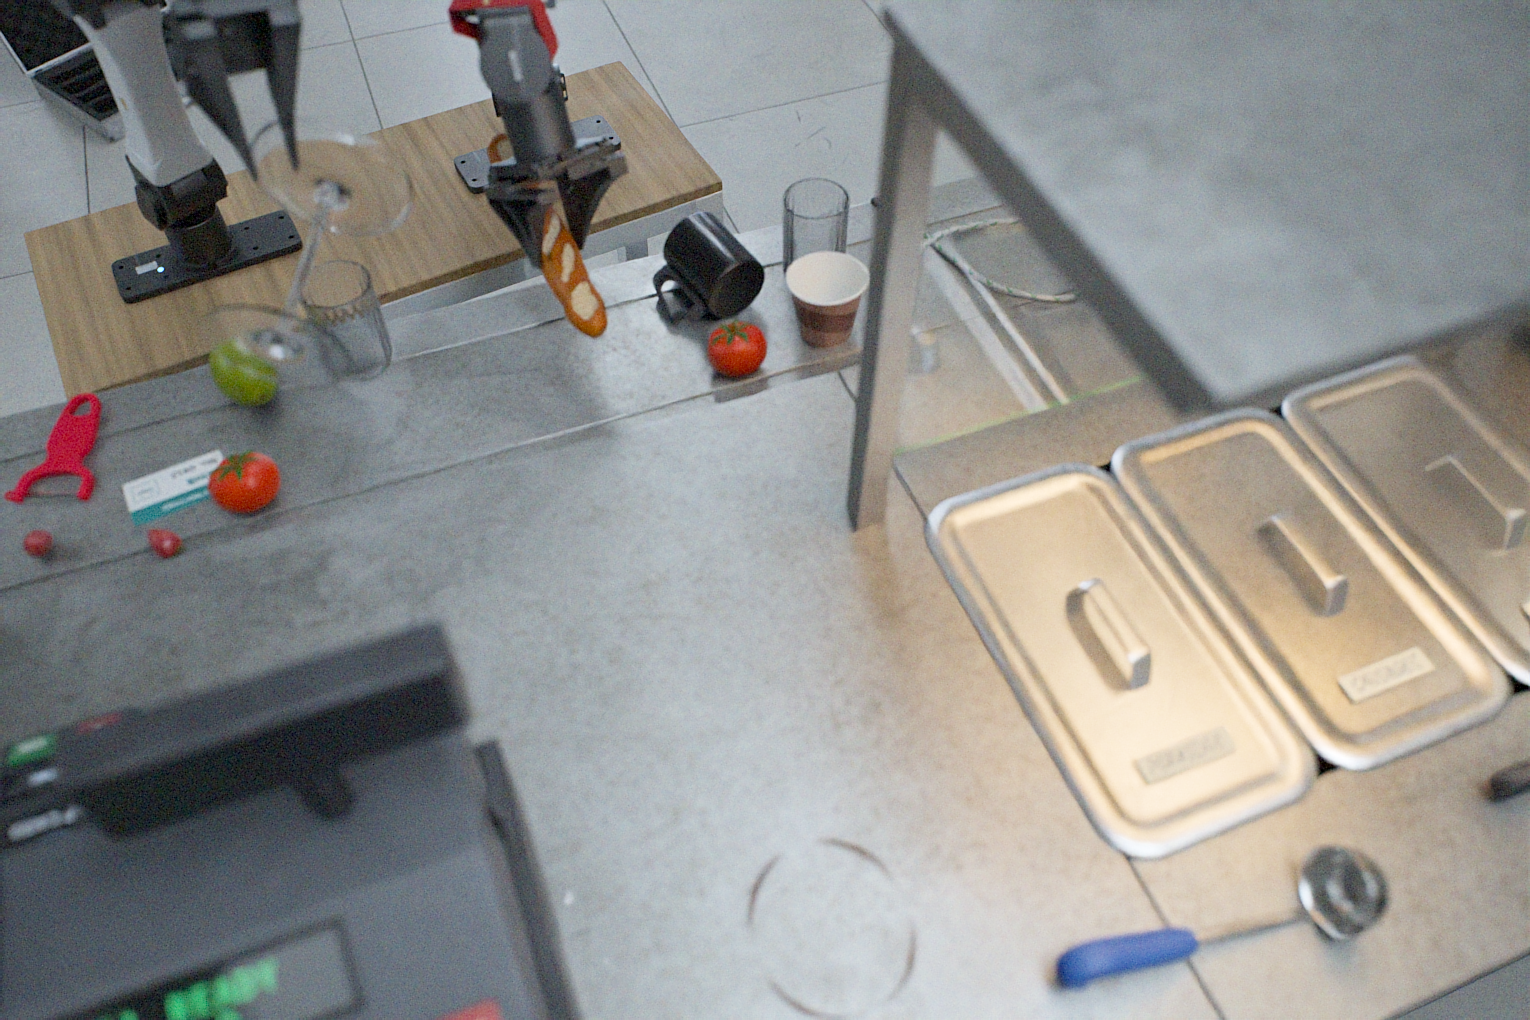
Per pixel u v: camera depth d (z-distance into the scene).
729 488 0.983
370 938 0.556
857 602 0.915
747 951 0.751
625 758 0.832
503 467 0.994
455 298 1.364
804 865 0.785
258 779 0.521
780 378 1.138
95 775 0.479
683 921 0.762
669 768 0.827
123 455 1.069
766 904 0.769
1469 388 1.063
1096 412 1.040
